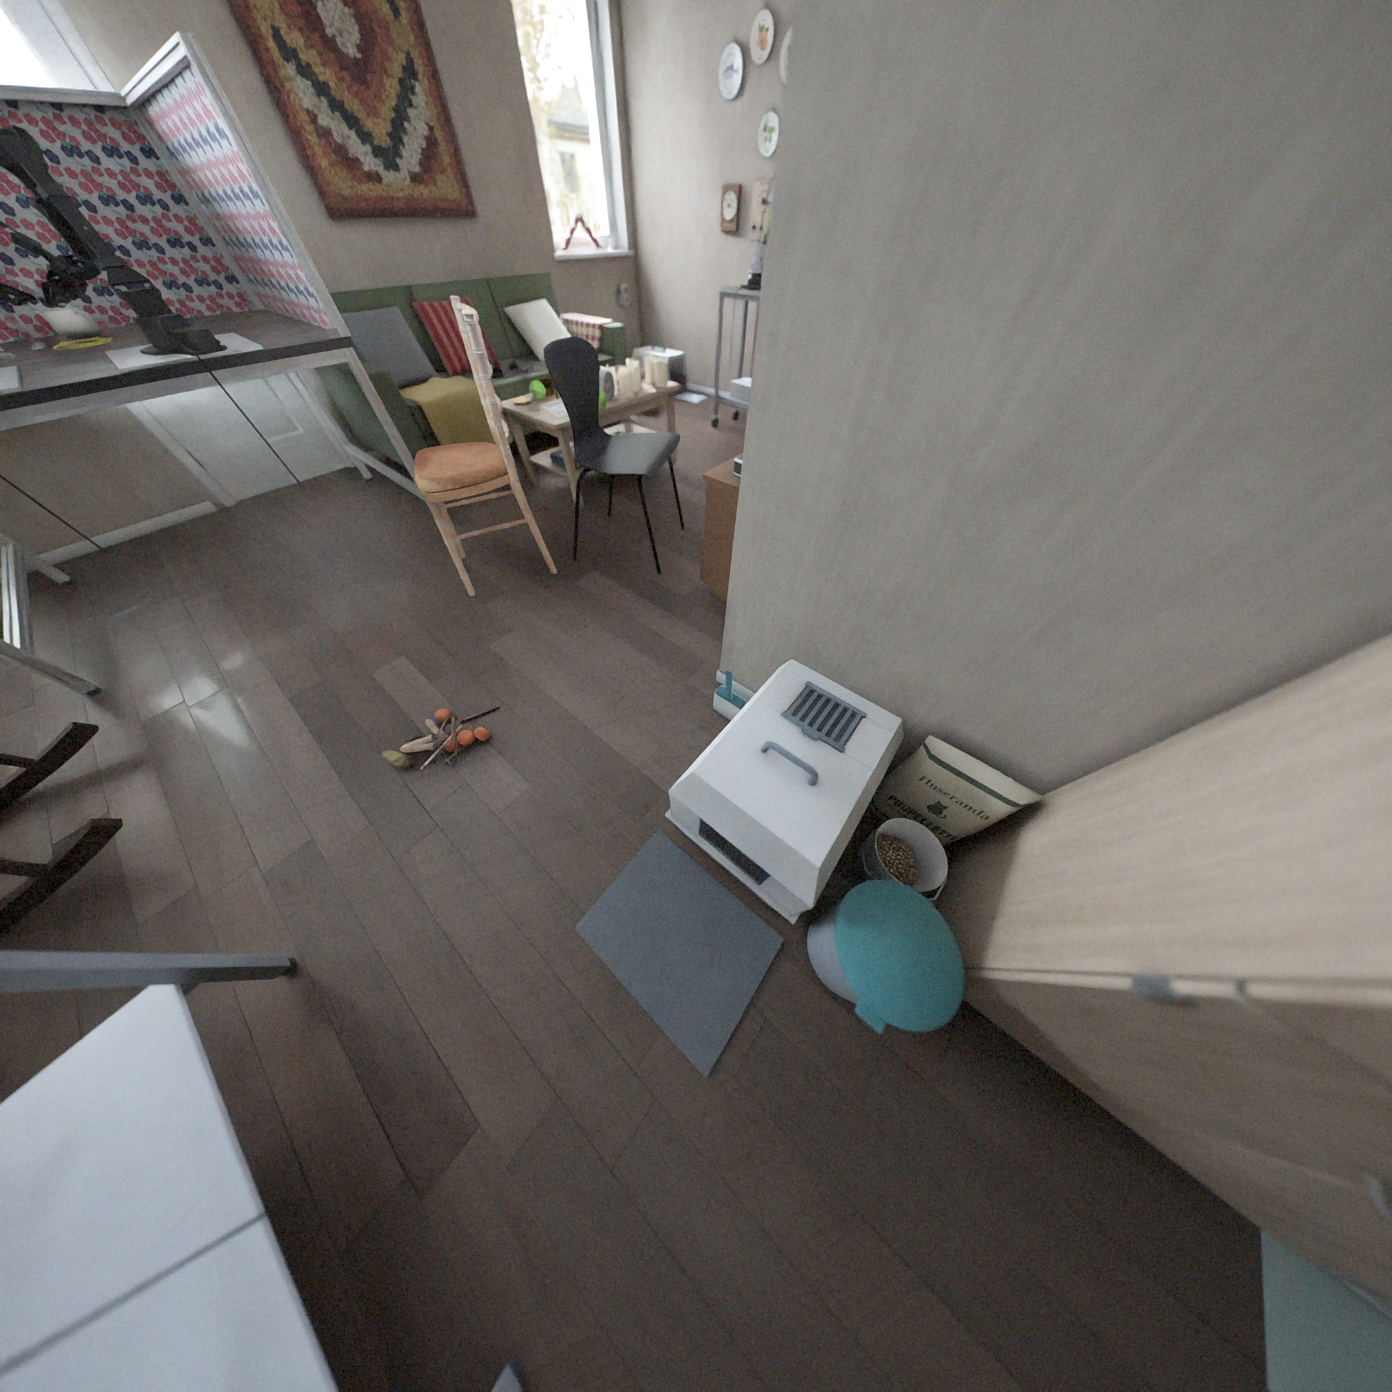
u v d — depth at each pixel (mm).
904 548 687
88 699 1317
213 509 2140
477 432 2282
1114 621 558
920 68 373
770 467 752
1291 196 302
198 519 2093
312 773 1158
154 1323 449
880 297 500
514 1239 634
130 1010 635
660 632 1567
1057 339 429
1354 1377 550
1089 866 594
